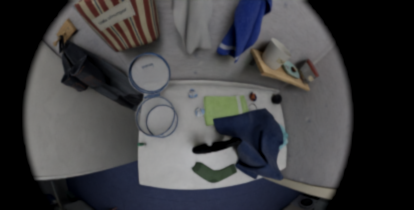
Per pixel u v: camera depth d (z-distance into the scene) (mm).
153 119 467
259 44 225
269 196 981
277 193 968
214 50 299
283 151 398
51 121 122
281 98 425
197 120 462
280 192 961
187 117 467
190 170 404
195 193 1114
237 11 112
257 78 426
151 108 467
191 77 475
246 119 427
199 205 1055
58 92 155
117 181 1137
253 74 401
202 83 489
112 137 617
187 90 503
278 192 971
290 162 345
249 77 431
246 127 426
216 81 476
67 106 226
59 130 171
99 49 212
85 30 103
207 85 507
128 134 856
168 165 411
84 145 336
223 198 1071
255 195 1031
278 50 152
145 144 425
